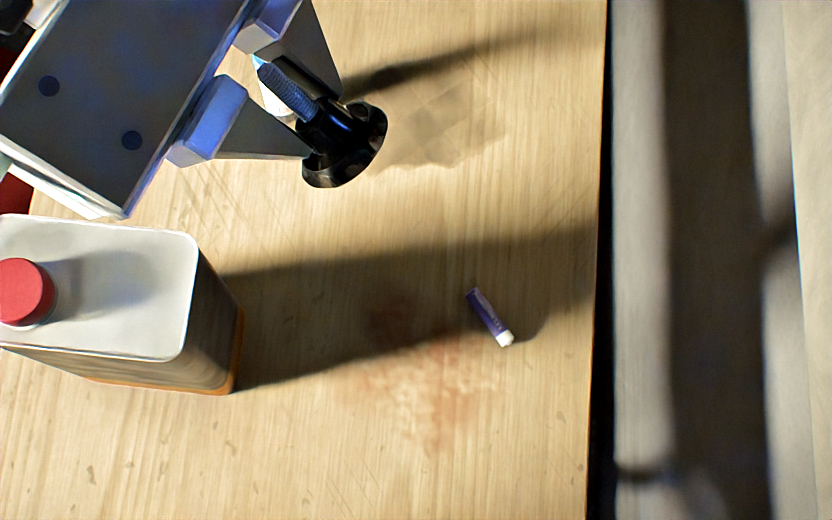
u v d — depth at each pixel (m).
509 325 0.643
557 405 0.628
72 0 0.276
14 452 0.627
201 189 0.674
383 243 0.660
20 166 0.284
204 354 0.509
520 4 0.707
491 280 0.651
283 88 0.320
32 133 0.269
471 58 0.696
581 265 0.653
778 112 0.698
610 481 1.127
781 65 0.697
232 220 0.667
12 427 0.631
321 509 0.613
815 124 0.484
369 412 0.629
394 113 0.686
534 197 0.667
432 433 0.625
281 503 0.615
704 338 0.830
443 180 0.672
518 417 0.626
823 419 0.459
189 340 0.466
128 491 0.619
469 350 0.639
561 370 0.634
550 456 0.619
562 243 0.657
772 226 0.698
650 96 1.039
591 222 0.661
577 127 0.680
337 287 0.652
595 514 1.180
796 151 0.505
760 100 0.732
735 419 0.750
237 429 0.628
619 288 1.131
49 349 0.452
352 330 0.644
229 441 0.626
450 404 0.629
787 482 0.652
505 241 0.659
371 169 0.675
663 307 0.954
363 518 0.611
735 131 0.782
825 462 0.455
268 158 0.328
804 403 0.632
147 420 0.631
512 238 0.659
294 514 0.613
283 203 0.669
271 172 0.676
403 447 0.623
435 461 0.620
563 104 0.685
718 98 0.826
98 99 0.279
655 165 1.007
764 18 0.733
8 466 0.625
